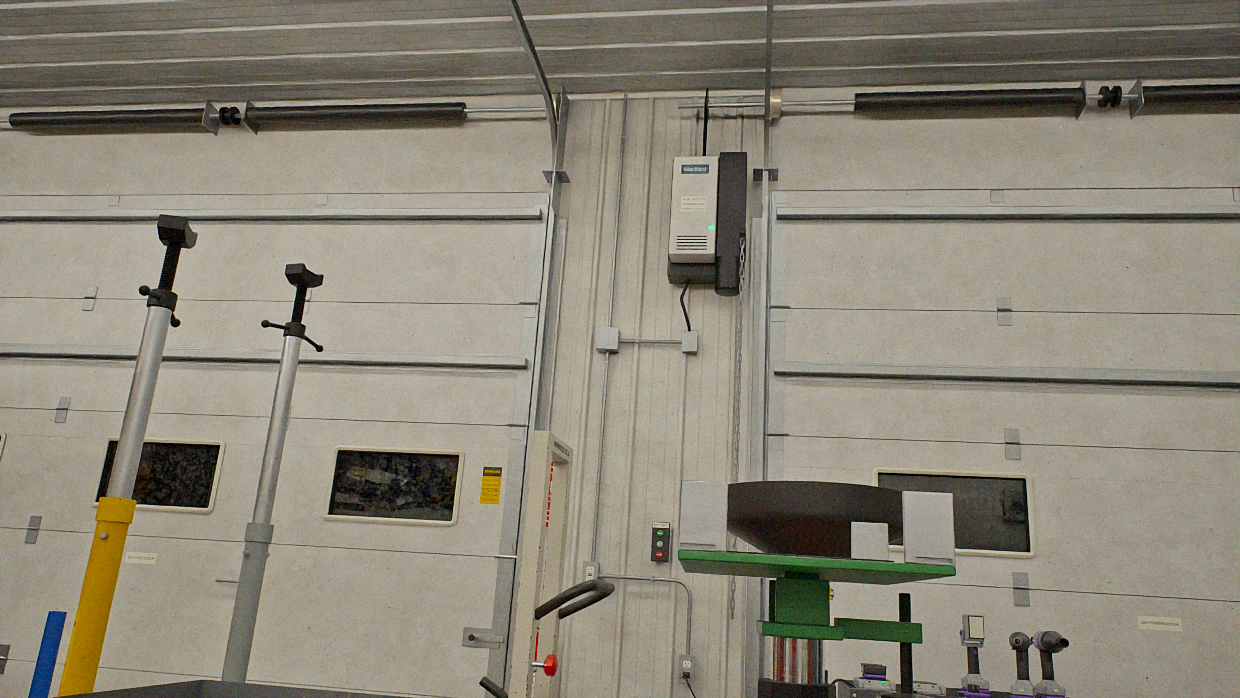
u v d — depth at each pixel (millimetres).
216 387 4374
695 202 4091
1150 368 3763
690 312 4211
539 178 4511
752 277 4189
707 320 4187
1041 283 3934
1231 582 3486
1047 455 3722
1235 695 3374
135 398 1918
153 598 4108
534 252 4332
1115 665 3461
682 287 4253
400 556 3996
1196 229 3904
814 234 4155
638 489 4005
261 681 3932
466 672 3809
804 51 4170
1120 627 3497
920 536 895
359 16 4132
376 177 4653
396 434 4167
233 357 4347
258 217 4582
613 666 3791
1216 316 3785
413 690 3819
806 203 4205
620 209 4419
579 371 4206
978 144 4221
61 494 4329
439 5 4016
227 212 4593
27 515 4323
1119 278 3891
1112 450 3690
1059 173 4122
